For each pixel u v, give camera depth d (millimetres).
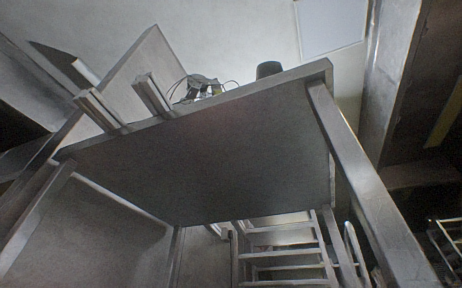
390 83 1797
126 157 529
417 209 4213
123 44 2034
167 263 795
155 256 791
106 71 2261
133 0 1749
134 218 742
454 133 2691
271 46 2032
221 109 403
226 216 829
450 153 2938
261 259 1433
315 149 495
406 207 4471
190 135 462
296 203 728
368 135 2594
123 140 478
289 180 607
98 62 2181
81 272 536
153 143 485
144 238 762
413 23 1341
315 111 306
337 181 4005
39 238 472
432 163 3066
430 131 2668
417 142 2836
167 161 540
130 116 853
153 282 751
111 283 603
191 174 588
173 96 1249
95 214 610
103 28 1923
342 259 595
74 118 660
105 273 594
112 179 615
